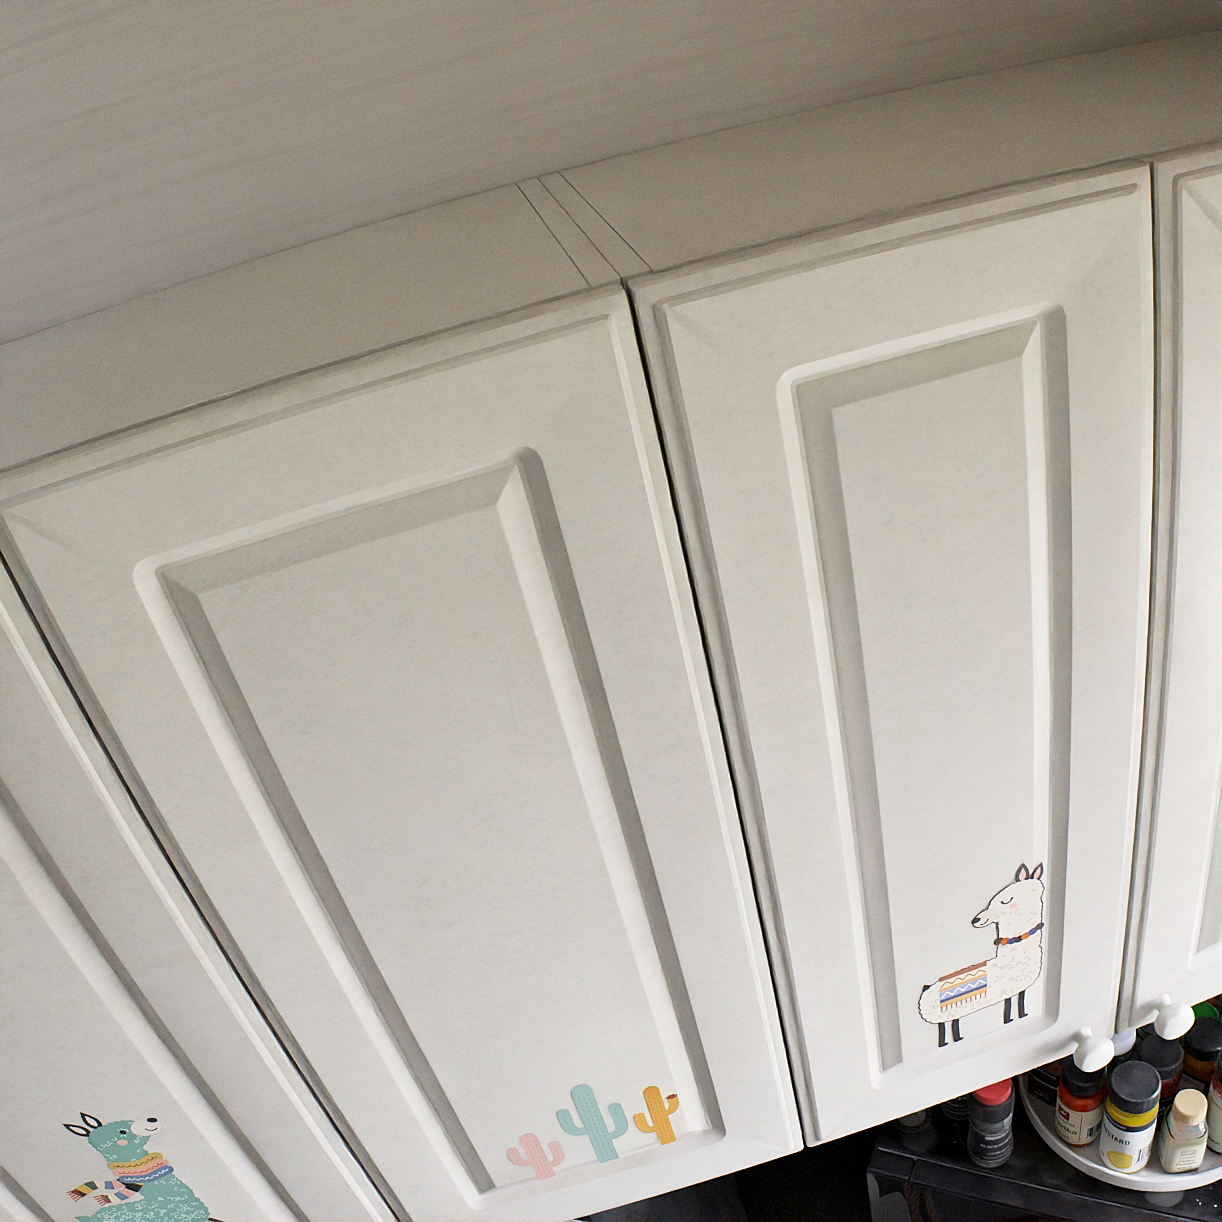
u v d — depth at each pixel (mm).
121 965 717
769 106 840
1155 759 800
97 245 800
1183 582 718
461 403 574
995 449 643
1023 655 722
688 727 699
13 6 707
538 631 648
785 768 730
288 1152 835
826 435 622
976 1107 1027
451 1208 906
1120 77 758
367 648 632
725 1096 891
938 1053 931
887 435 626
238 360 613
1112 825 820
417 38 773
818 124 792
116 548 576
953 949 853
